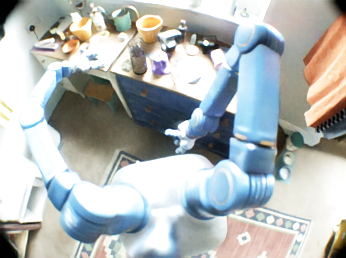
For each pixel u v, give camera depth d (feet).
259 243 4.136
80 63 2.274
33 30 3.142
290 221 4.310
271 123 1.092
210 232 1.578
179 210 1.598
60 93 5.587
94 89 4.876
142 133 5.270
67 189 1.071
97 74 3.472
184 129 2.245
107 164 4.941
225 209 1.089
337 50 1.502
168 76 2.978
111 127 5.323
